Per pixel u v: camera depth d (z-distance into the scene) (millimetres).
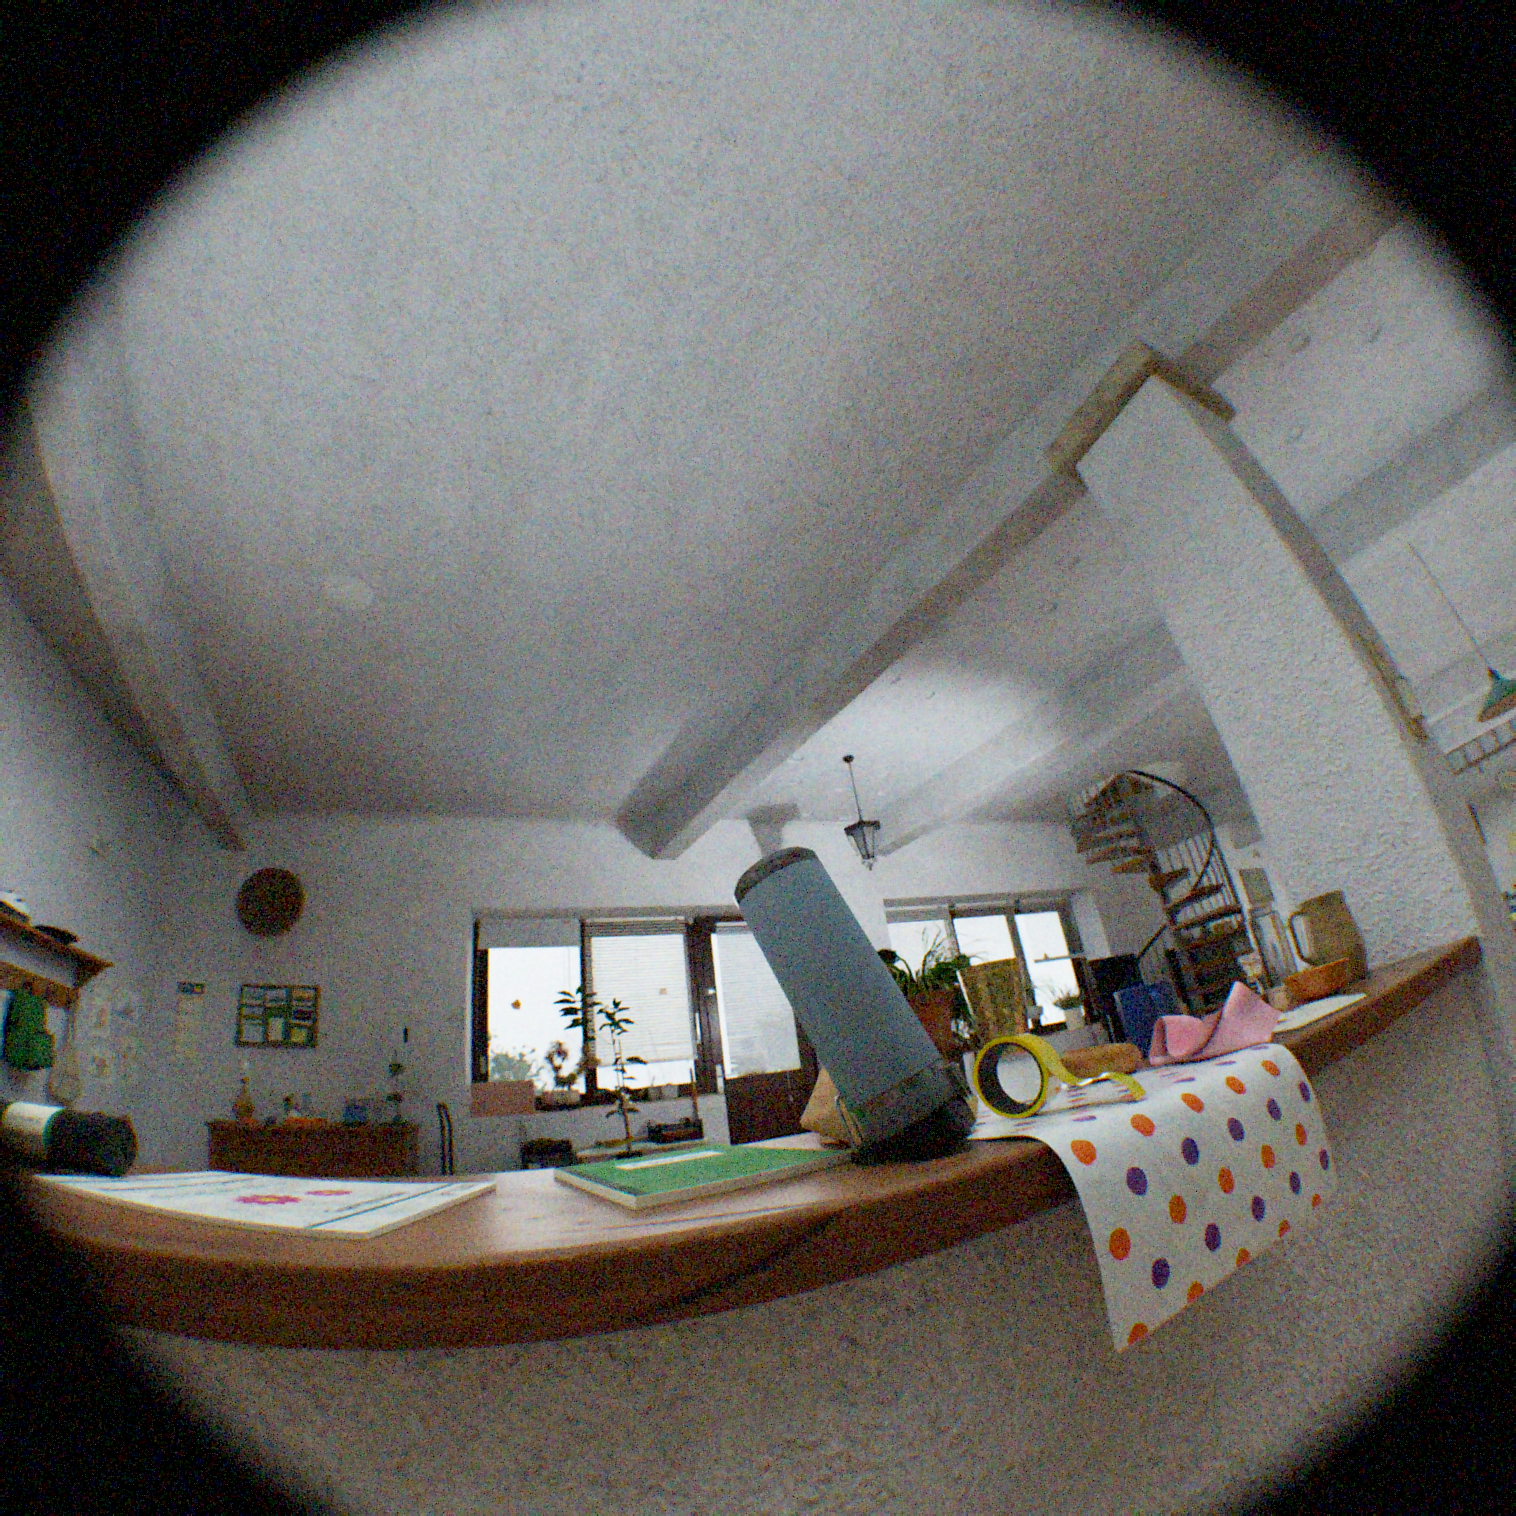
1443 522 2708
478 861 4515
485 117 1038
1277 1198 367
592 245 1425
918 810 5276
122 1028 2786
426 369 1651
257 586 2246
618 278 1529
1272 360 1897
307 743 3353
